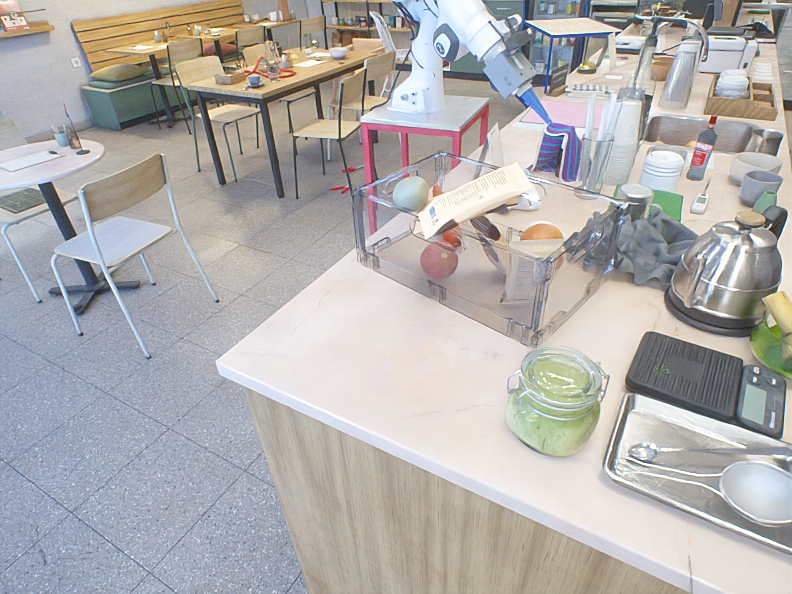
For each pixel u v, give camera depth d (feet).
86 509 5.474
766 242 2.366
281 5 19.473
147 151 15.132
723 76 5.747
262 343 2.649
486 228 2.662
